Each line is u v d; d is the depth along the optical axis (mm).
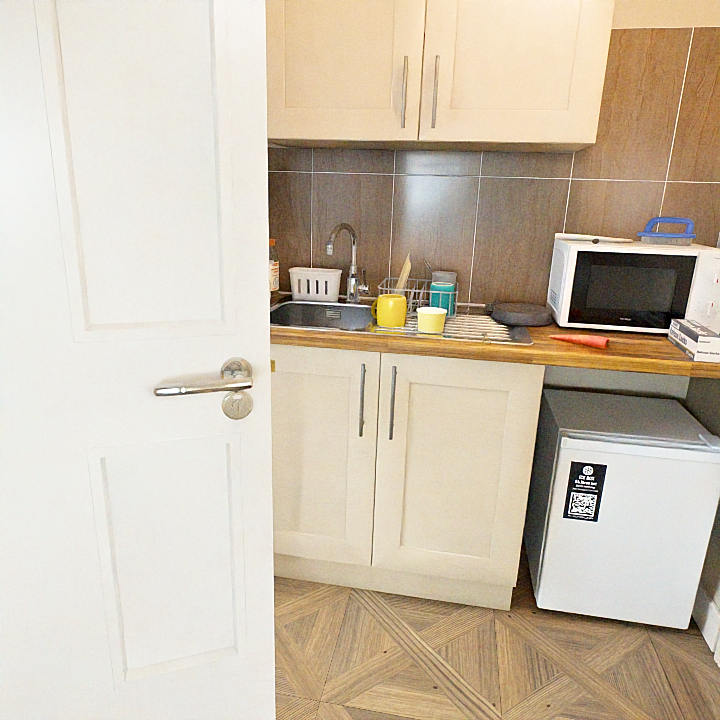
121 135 782
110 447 876
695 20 1712
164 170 812
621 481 1618
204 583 1023
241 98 802
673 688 1539
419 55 1586
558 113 1564
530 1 1508
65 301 799
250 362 916
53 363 817
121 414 870
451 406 1591
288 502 1777
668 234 1699
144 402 877
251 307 891
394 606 1812
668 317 1643
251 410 934
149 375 868
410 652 1632
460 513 1679
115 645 974
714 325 1625
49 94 723
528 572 1997
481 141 1620
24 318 788
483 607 1820
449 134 1629
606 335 1669
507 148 1802
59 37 728
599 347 1507
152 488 940
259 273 880
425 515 1702
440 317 1620
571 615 1797
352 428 1658
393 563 1761
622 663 1617
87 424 857
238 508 979
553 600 1765
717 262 1578
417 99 1619
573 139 1575
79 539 903
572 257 1646
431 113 1622
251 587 1037
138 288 845
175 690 1045
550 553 1722
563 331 1702
